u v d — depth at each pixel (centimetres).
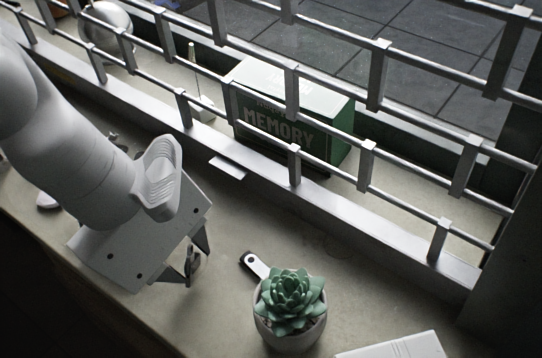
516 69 179.9
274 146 74.9
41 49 88.8
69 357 114.6
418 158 73.4
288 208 67.7
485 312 51.3
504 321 50.3
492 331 52.7
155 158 45.5
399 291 60.0
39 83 39.1
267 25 205.5
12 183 74.3
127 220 46.8
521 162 41.0
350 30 200.7
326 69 184.0
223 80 59.6
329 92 67.1
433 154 71.0
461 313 54.2
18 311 122.8
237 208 69.4
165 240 52.6
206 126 73.4
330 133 53.5
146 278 52.8
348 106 66.9
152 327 58.1
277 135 72.6
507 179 65.7
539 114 56.7
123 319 90.8
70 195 40.8
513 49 34.7
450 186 47.2
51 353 115.4
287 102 54.4
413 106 168.4
